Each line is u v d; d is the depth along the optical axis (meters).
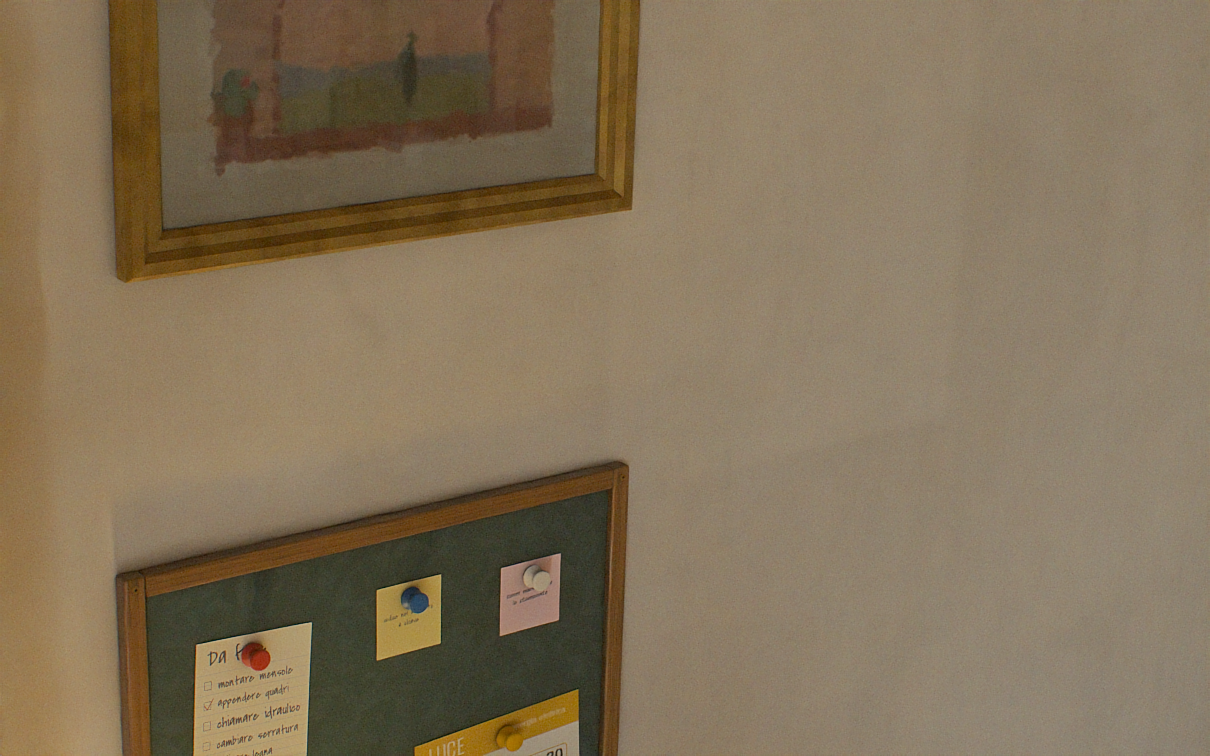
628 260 2.303
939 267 2.597
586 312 2.287
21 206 1.874
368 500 2.181
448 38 2.084
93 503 1.994
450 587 2.259
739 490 2.493
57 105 1.869
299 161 2.021
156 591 2.036
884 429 2.614
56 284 1.913
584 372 2.307
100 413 1.974
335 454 2.142
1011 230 2.658
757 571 2.546
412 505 2.216
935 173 2.550
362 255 2.100
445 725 2.305
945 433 2.683
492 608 2.301
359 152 2.058
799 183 2.422
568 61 2.177
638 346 2.343
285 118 2.000
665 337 2.363
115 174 1.913
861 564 2.654
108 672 2.051
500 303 2.216
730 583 2.525
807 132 2.409
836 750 2.718
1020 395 2.751
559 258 2.246
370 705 2.237
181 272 1.958
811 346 2.502
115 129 1.898
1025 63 2.594
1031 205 2.668
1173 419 2.963
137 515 2.025
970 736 2.876
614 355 2.326
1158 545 3.020
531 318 2.245
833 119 2.428
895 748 2.788
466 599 2.276
